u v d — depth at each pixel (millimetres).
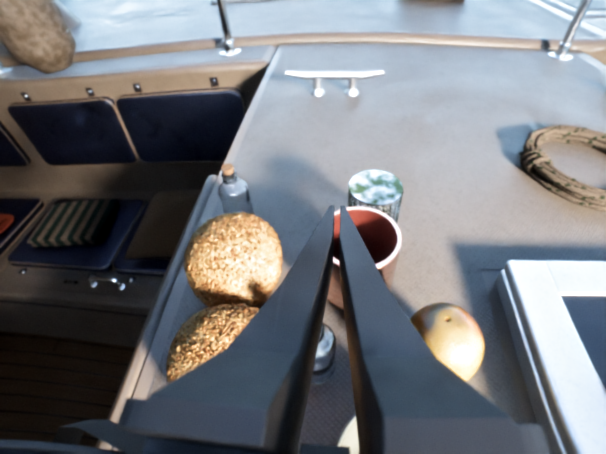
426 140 612
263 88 803
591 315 386
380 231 370
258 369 66
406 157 577
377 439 56
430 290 393
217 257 335
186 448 63
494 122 655
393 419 51
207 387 58
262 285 353
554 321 309
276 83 817
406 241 447
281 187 535
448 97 735
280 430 65
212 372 64
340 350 348
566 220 458
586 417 249
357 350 82
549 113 680
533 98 731
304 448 63
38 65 898
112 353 1310
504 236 444
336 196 515
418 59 906
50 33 861
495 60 903
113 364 1271
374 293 86
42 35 849
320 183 538
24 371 1253
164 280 422
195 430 51
